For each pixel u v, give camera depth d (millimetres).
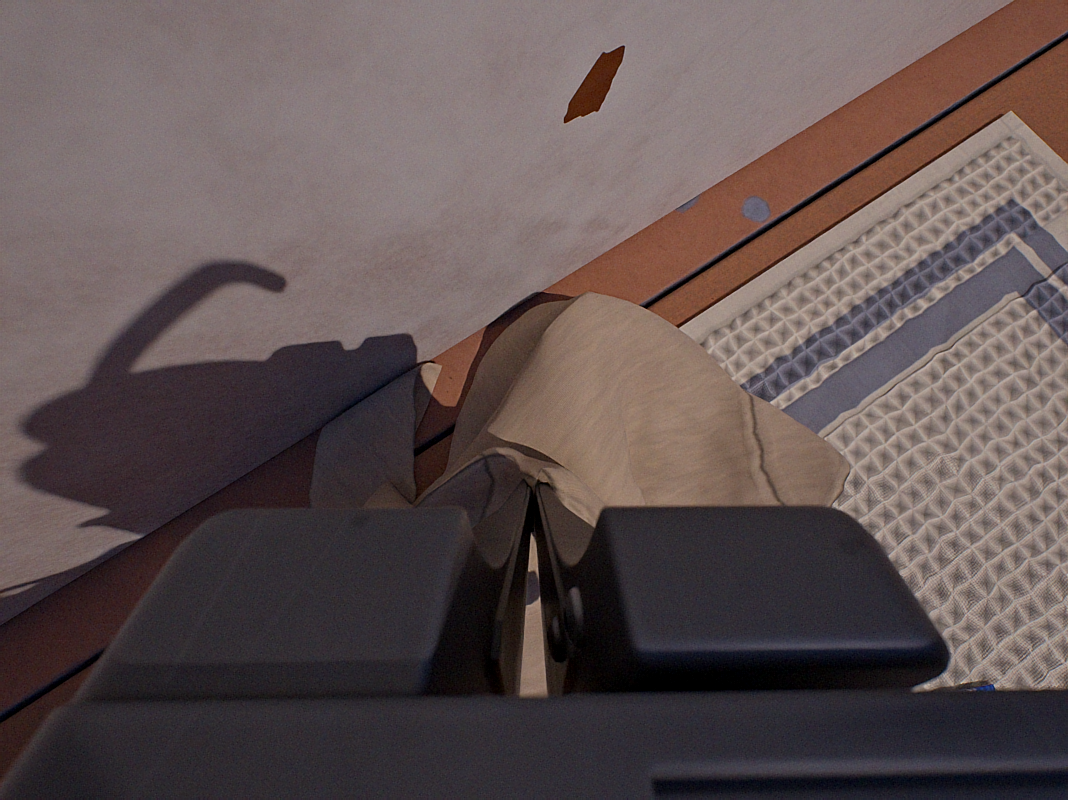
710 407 177
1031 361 191
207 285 86
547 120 102
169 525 181
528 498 112
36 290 68
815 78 169
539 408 146
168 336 92
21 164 54
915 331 194
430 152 90
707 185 203
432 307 149
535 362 151
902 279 199
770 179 213
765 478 166
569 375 145
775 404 188
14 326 71
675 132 142
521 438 149
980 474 181
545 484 127
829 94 193
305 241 91
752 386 189
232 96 61
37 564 144
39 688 169
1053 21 233
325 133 73
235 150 67
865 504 179
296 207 82
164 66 54
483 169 104
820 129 219
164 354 96
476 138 94
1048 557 174
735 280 203
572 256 182
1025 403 187
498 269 153
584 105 105
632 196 165
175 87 56
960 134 218
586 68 95
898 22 169
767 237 207
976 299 197
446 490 138
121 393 98
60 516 127
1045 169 211
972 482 181
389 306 133
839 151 217
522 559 91
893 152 217
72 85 50
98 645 172
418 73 74
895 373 190
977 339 193
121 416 105
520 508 100
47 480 110
